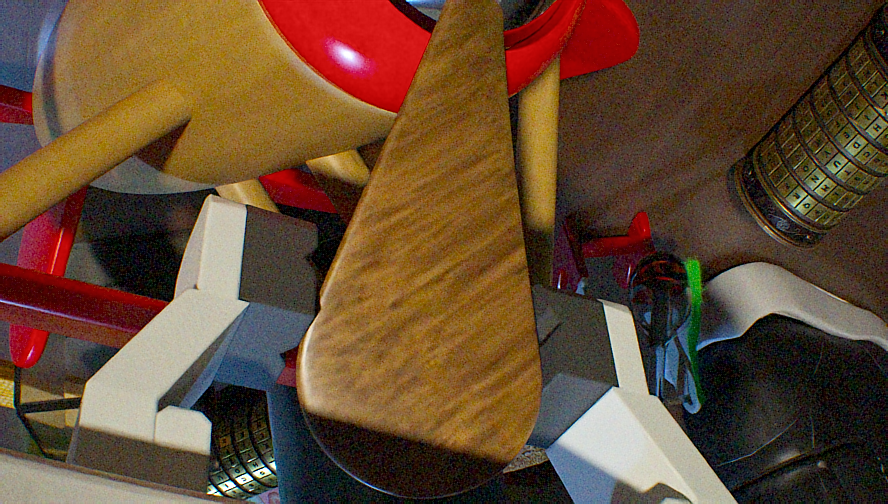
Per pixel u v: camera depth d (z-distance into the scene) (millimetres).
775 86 409
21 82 328
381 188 124
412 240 126
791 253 531
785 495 466
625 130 417
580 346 134
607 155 429
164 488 87
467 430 126
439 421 126
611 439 133
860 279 574
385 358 124
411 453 124
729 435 492
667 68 388
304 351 122
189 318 109
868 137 374
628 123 413
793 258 536
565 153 423
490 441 127
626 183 448
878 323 610
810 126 392
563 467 142
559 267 474
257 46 147
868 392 548
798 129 400
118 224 405
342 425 123
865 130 373
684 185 458
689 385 427
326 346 122
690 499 124
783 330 512
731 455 490
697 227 490
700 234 496
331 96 150
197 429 99
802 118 397
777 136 414
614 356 136
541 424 139
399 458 124
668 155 437
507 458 127
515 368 130
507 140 137
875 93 364
